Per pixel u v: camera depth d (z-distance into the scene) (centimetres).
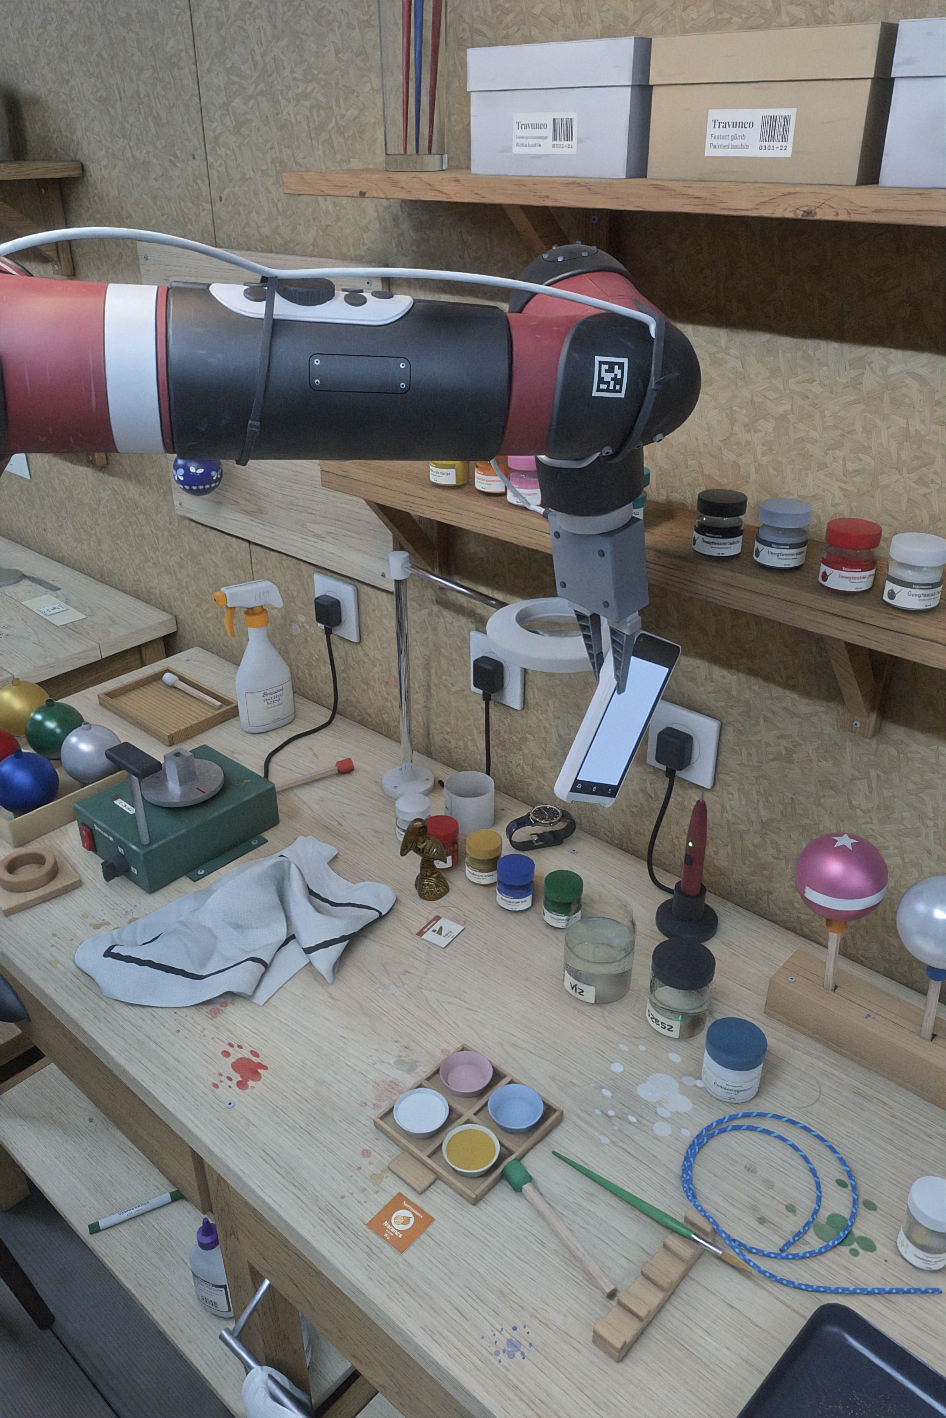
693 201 75.8
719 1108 95.1
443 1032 103.4
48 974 110.8
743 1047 93.9
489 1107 92.9
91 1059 109.1
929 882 89.1
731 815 116.1
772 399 95.2
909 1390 73.2
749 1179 88.6
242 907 112.8
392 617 143.1
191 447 56.8
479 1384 74.2
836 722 103.0
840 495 94.2
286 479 145.4
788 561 89.3
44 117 155.1
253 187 130.6
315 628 156.2
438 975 110.4
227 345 54.0
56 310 52.8
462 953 113.3
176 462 148.3
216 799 128.5
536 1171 89.5
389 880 124.4
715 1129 93.1
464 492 110.6
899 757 99.7
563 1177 89.0
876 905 93.1
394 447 59.1
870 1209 85.9
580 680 123.9
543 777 134.5
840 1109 94.9
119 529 185.2
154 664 175.0
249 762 147.8
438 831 123.7
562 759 130.9
